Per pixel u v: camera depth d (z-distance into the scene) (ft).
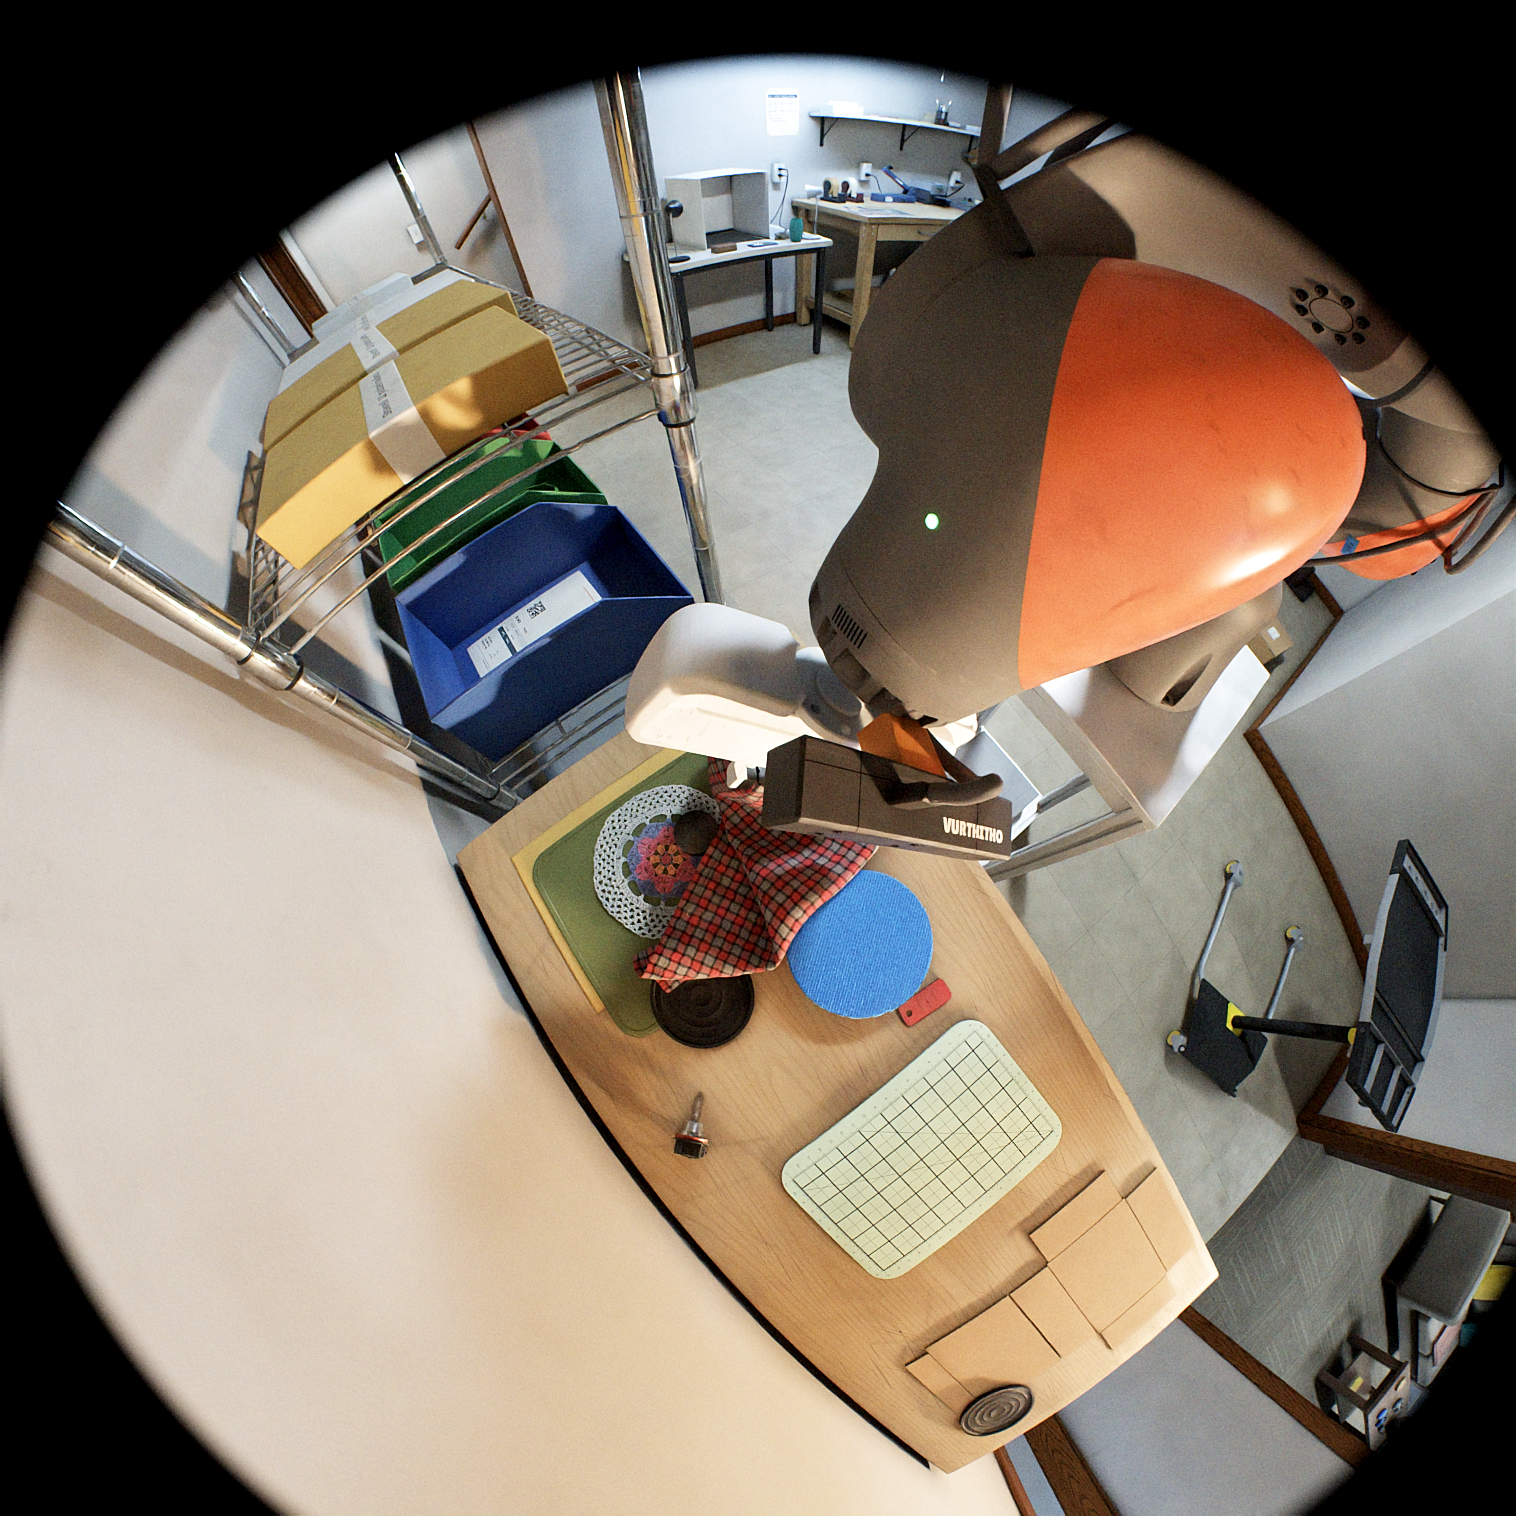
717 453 5.891
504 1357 0.481
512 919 1.346
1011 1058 1.286
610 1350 0.669
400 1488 0.192
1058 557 0.331
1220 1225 4.093
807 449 5.917
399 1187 0.563
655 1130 1.253
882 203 4.023
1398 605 3.347
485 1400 0.390
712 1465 0.566
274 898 0.626
